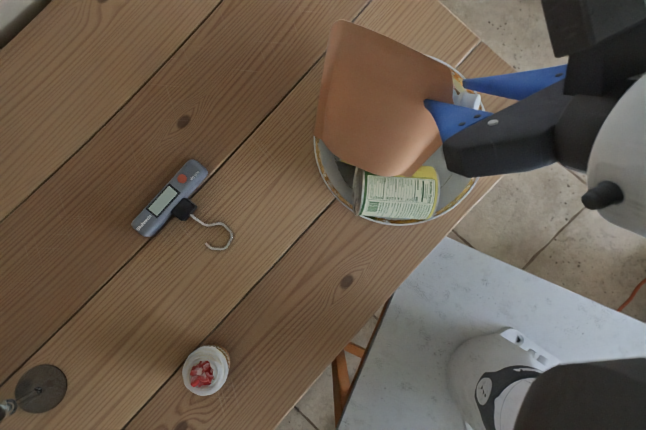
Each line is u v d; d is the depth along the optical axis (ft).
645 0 0.621
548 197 4.687
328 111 1.431
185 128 2.139
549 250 4.667
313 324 2.102
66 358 2.099
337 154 1.628
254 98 2.144
